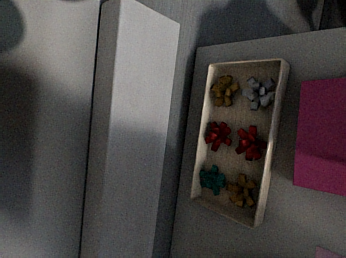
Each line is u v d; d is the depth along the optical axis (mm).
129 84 278
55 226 296
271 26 645
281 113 315
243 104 355
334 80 256
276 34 677
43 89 260
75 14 272
